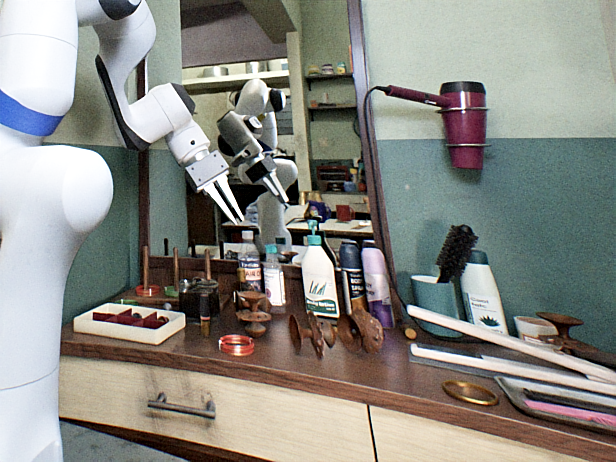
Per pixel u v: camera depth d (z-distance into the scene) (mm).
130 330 1068
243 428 945
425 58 1322
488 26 1285
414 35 1340
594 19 1219
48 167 570
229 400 959
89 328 1118
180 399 993
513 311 1190
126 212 1546
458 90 1190
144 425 1012
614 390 905
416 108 1311
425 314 999
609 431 788
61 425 784
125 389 1036
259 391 942
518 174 1219
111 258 1435
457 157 1180
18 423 551
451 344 1086
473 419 818
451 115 1192
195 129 1128
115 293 1442
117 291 1454
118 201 1503
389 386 875
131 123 1036
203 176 1085
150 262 1468
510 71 1255
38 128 655
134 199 1568
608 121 1182
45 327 584
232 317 1212
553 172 1199
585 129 1192
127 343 1053
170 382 1004
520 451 809
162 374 1012
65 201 550
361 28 1347
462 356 973
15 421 550
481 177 1242
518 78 1247
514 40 1262
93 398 1059
